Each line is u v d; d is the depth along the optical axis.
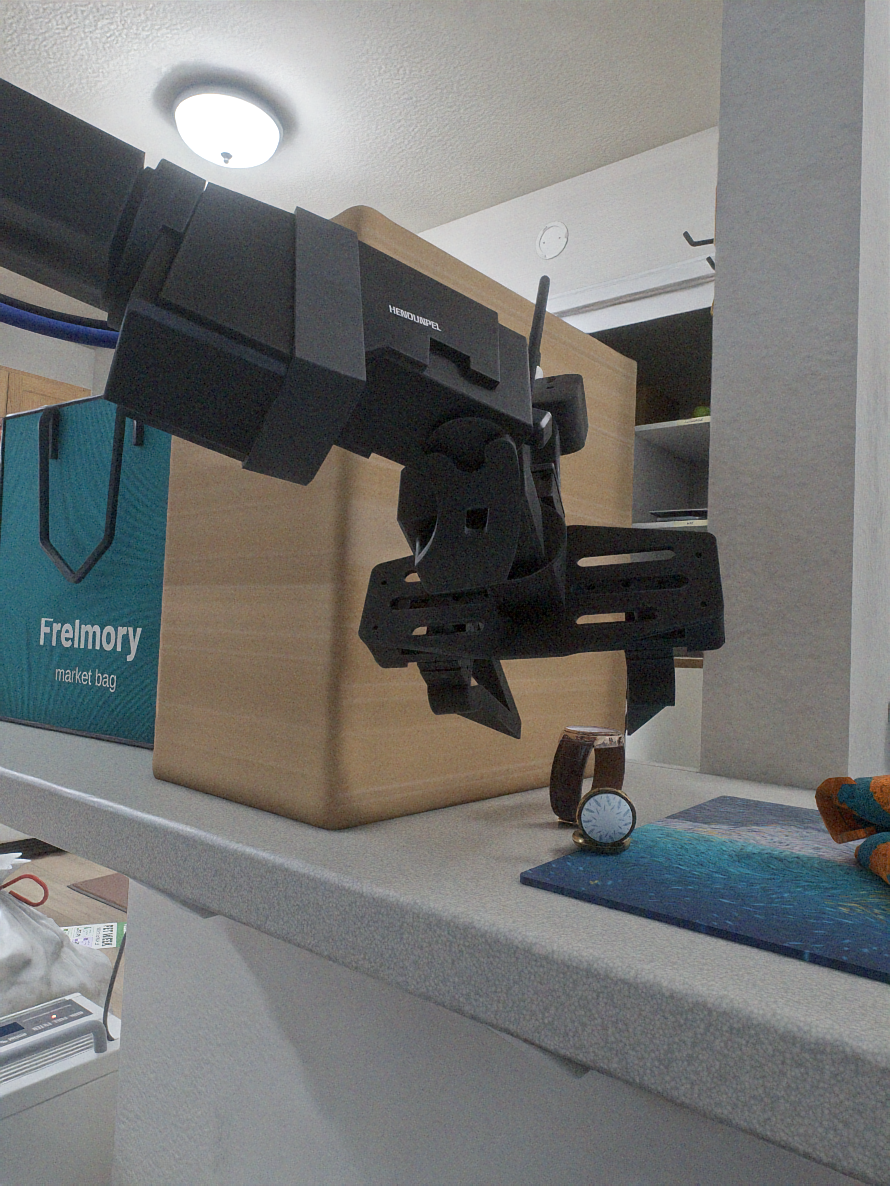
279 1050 0.778
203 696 0.497
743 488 0.641
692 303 2.220
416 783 0.459
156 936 0.915
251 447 0.213
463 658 0.346
